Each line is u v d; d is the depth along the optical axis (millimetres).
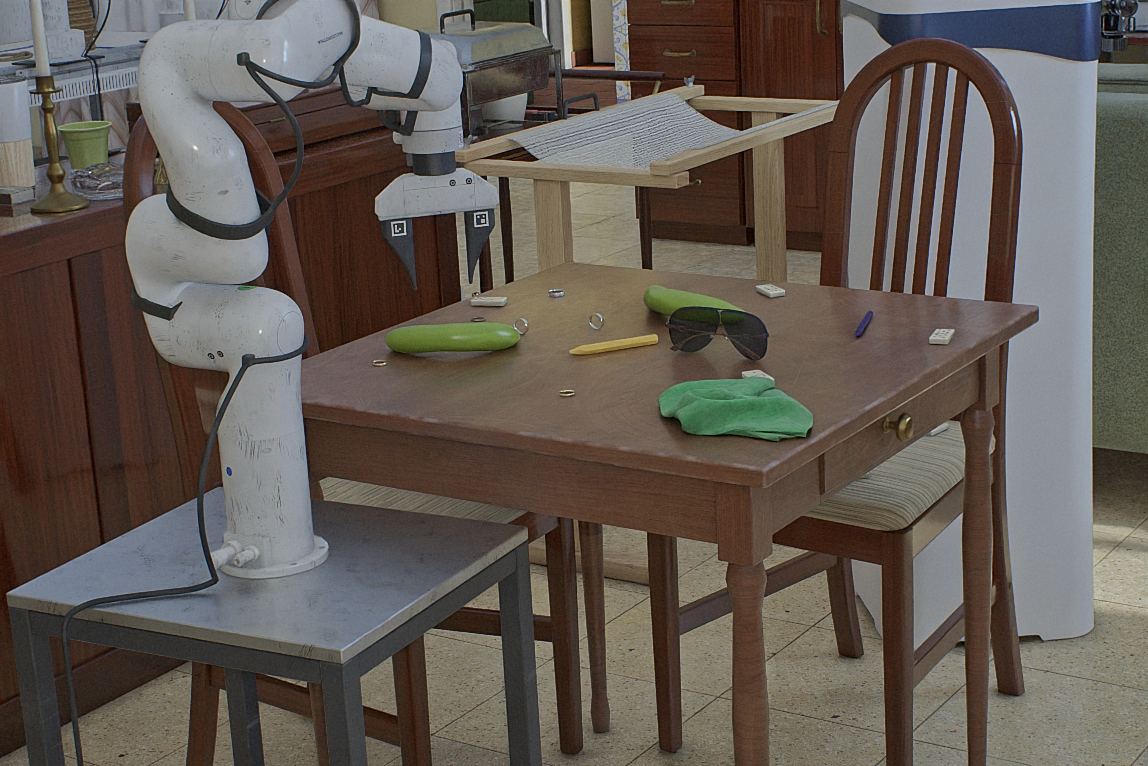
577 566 3965
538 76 4530
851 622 3481
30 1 3309
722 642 3610
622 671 3513
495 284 6369
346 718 2112
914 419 2576
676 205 6769
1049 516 3487
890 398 2405
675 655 3166
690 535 2303
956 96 3156
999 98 3103
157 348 2299
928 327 2685
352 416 2471
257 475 2280
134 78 5791
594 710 3278
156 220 2222
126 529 3491
